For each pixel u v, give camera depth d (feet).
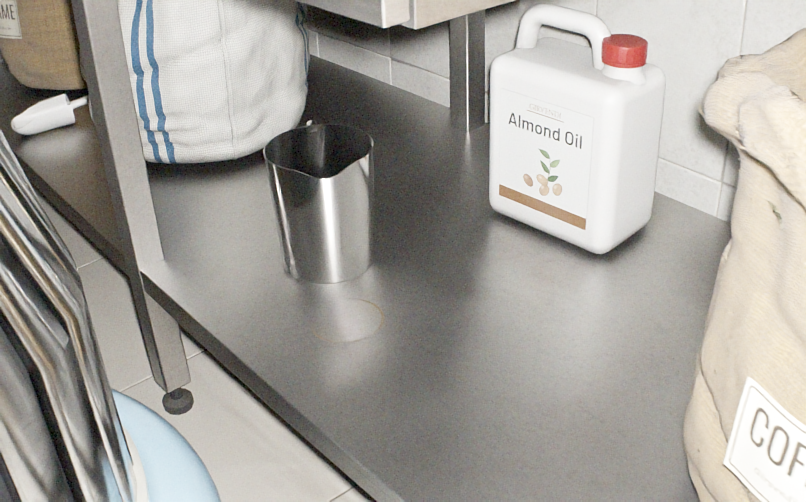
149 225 3.101
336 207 2.815
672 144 3.441
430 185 3.615
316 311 2.889
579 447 2.309
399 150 3.910
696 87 3.251
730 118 1.588
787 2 2.823
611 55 2.811
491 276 3.027
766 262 1.635
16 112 4.553
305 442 3.383
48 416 1.625
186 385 3.694
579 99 2.849
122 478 1.932
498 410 2.450
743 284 1.707
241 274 3.095
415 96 4.447
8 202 1.608
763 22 2.925
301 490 3.167
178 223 3.426
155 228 3.123
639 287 2.935
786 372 1.566
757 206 1.654
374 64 4.766
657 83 2.907
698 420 1.930
